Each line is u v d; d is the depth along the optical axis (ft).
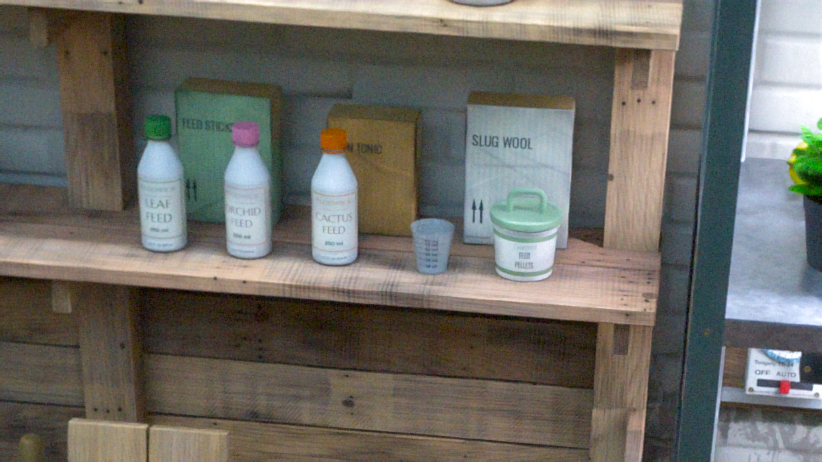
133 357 8.238
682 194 7.925
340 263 7.476
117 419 8.370
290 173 8.033
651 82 7.412
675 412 8.417
